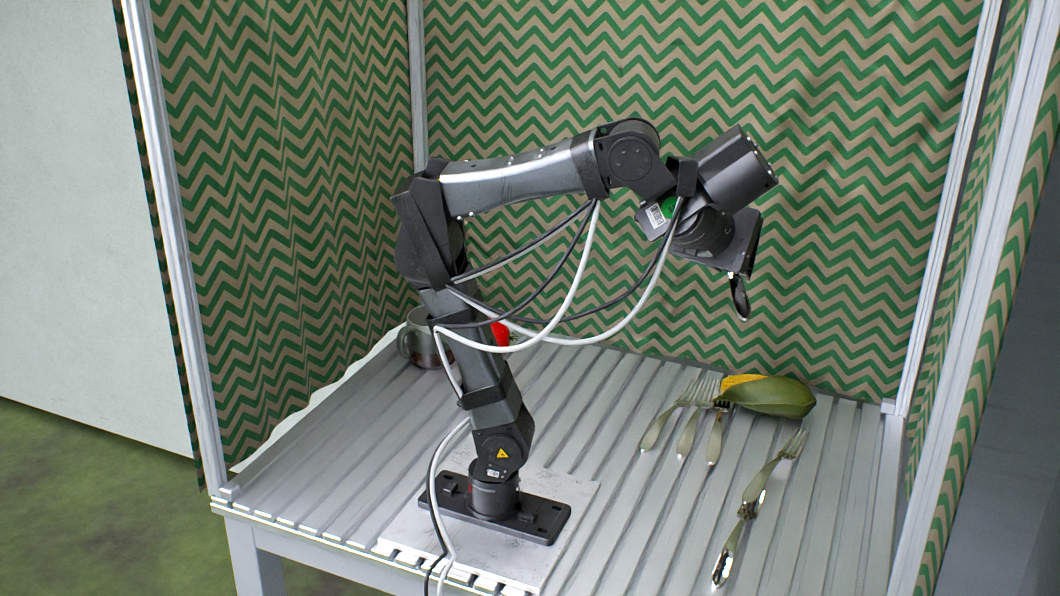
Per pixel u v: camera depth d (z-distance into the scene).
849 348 1.415
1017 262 0.720
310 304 1.384
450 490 1.180
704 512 1.188
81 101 2.134
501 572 1.074
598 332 1.589
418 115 1.520
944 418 0.764
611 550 1.122
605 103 1.414
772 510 1.193
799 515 1.184
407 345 1.517
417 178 0.954
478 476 1.111
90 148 2.185
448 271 0.996
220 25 1.093
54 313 2.504
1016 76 0.638
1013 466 1.460
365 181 1.455
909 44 1.211
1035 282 1.335
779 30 1.268
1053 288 1.328
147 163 1.023
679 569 1.093
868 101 1.264
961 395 0.746
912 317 1.353
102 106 2.112
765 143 1.339
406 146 1.536
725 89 1.338
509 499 1.139
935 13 1.183
